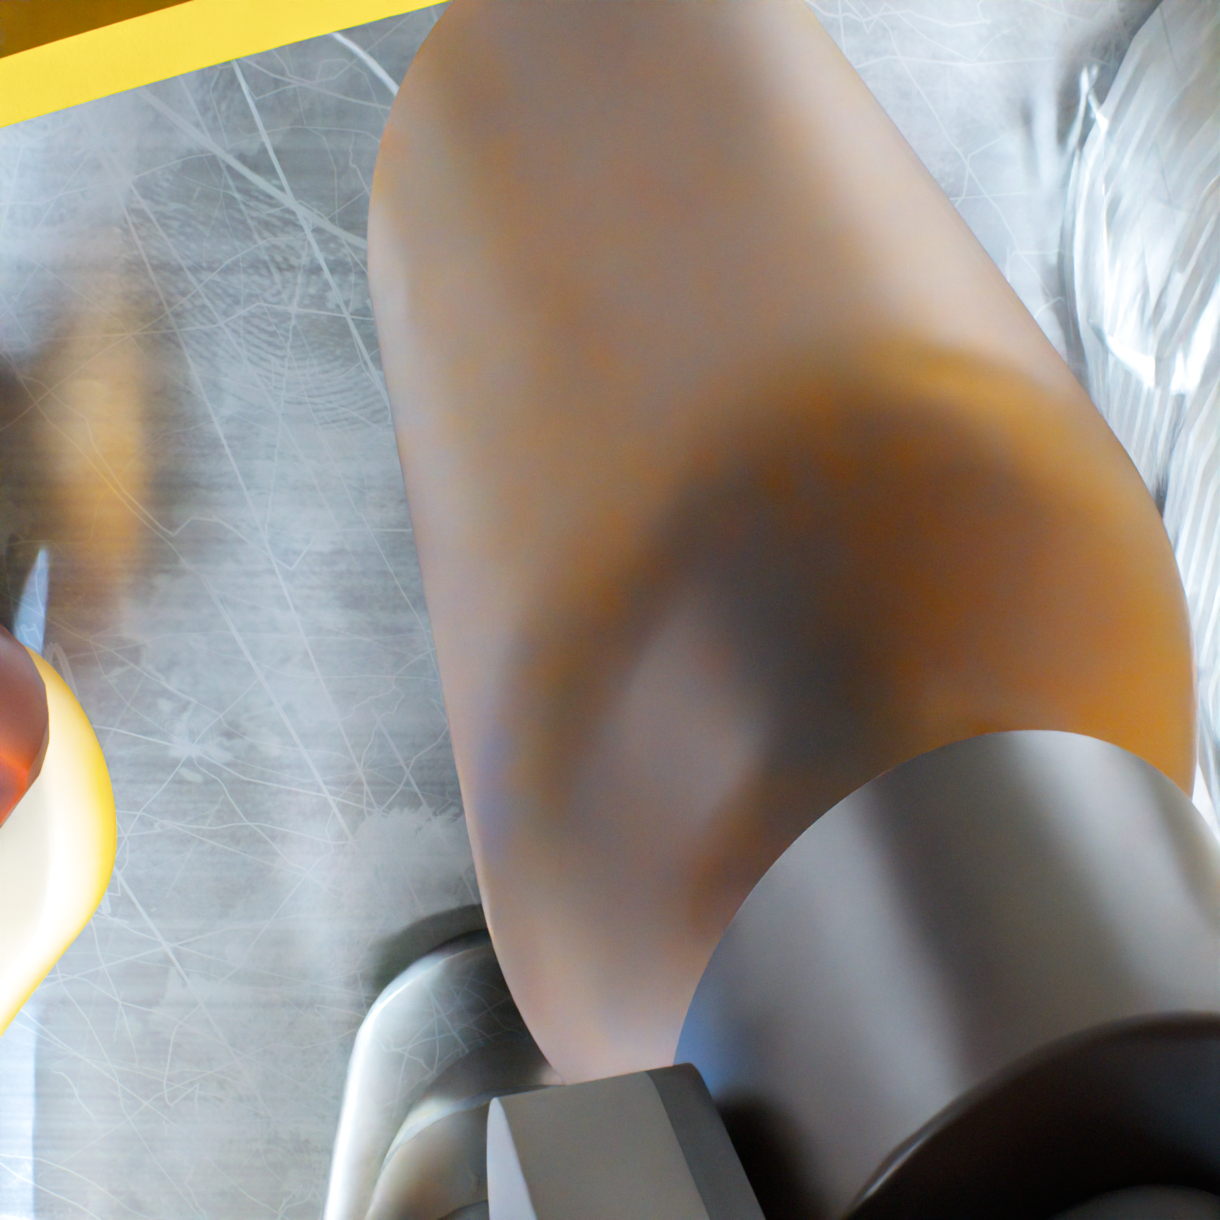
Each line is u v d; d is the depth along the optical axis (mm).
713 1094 74
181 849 358
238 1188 406
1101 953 67
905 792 74
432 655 342
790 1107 69
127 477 318
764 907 75
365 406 316
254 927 369
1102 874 70
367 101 290
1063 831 71
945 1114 64
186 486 320
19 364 306
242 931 370
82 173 291
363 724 348
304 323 307
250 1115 395
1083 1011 65
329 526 327
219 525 324
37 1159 397
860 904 71
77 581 327
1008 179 306
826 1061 69
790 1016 71
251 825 357
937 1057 66
